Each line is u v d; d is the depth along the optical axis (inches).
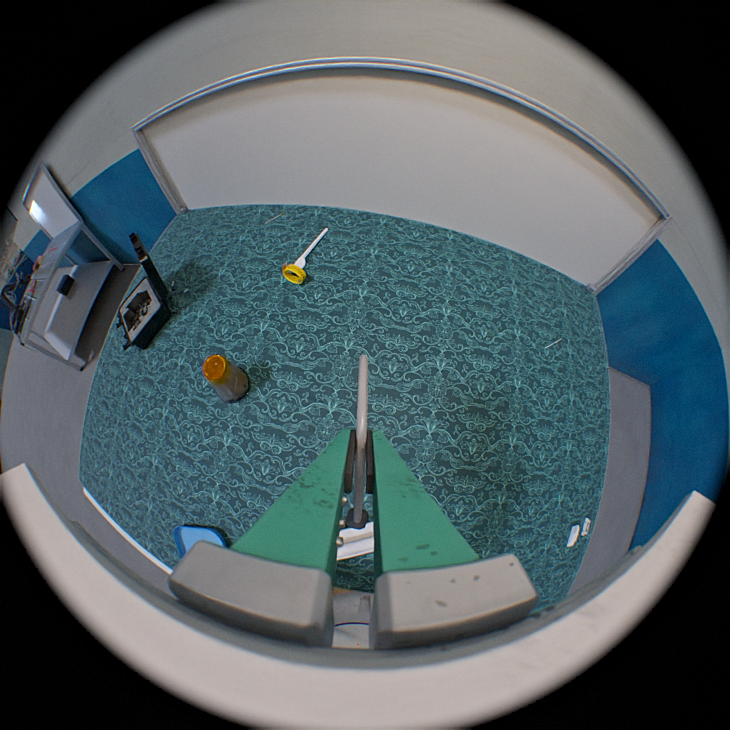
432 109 14.62
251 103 15.12
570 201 17.60
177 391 22.35
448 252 28.22
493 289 26.62
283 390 22.67
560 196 17.83
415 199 26.73
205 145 20.19
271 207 31.11
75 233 36.14
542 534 17.35
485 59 8.91
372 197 28.00
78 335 51.45
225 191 29.01
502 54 7.13
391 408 22.24
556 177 15.93
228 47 8.32
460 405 22.31
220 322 24.93
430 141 18.44
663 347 33.39
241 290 26.23
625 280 27.64
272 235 29.02
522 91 11.06
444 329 24.78
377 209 29.81
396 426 21.73
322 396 22.54
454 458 20.73
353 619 12.20
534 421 21.63
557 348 24.32
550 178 16.49
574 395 22.42
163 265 28.25
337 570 17.19
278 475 20.15
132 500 17.65
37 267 33.63
